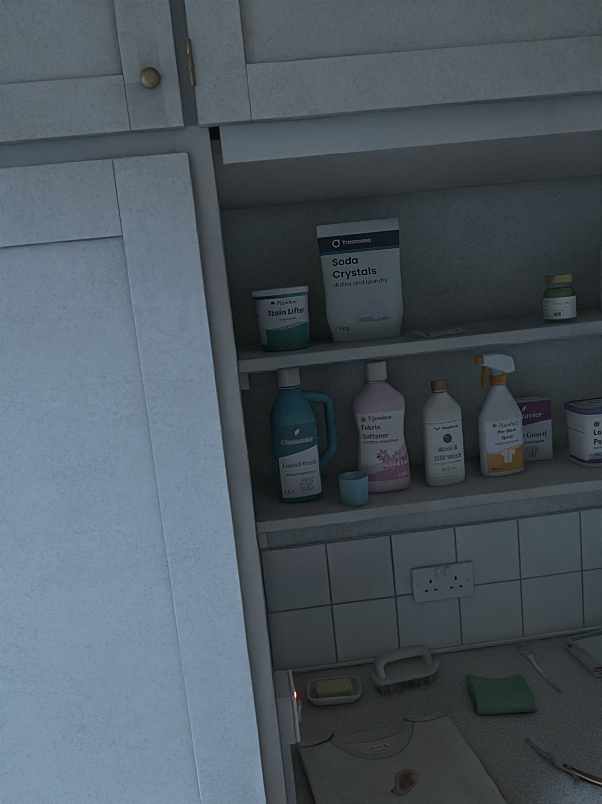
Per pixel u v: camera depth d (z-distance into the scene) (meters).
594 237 1.641
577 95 0.880
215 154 0.873
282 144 0.859
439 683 1.636
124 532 0.907
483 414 1.513
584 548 1.752
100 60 0.816
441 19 0.841
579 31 0.856
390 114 0.864
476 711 1.513
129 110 0.819
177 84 0.819
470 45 0.848
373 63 0.834
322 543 1.696
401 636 1.748
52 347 0.862
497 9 0.844
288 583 1.700
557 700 1.531
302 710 1.587
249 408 1.635
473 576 1.739
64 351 0.864
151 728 0.953
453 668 1.690
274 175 1.101
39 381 0.868
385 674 1.628
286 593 1.704
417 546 1.714
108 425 0.883
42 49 0.808
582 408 1.519
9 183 0.821
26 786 0.951
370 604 1.727
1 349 0.858
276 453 1.476
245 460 0.917
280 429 1.456
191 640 0.930
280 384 1.466
